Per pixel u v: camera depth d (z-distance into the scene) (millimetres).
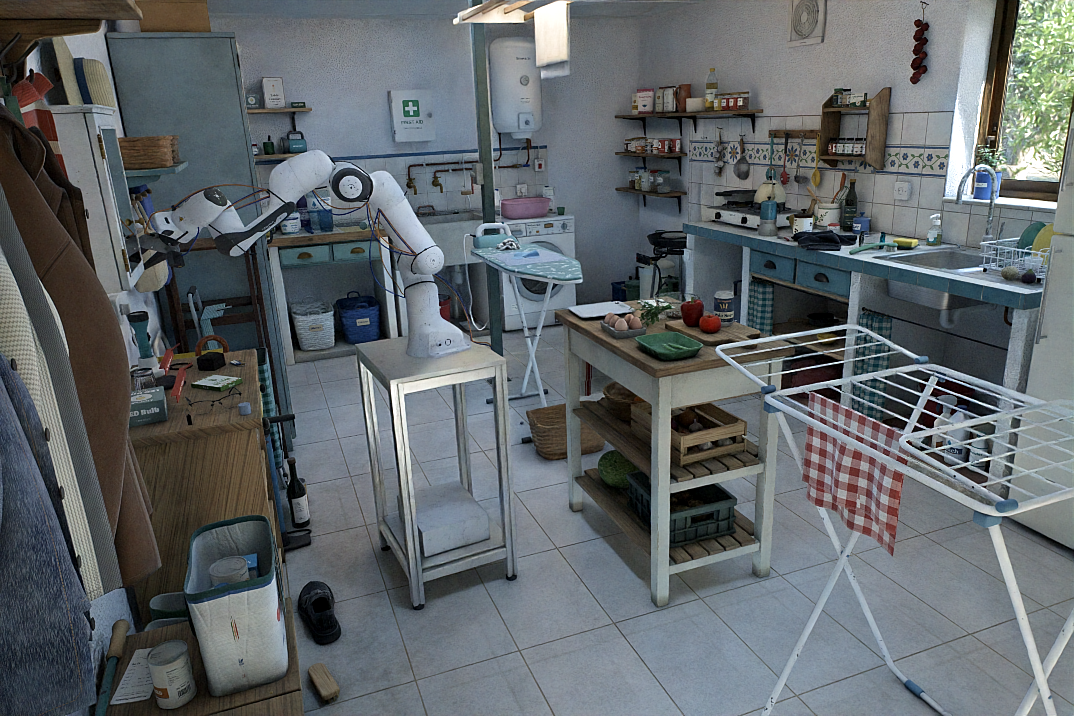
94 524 1176
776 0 4643
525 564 2841
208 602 1492
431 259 2402
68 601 923
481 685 2242
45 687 918
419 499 2838
